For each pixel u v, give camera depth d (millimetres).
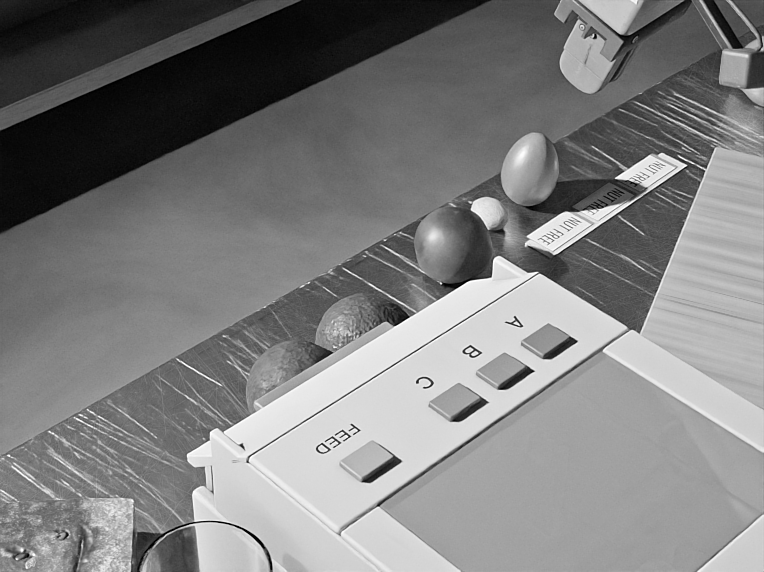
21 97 2322
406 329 849
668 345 1050
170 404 1011
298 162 2641
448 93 2823
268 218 2514
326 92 2819
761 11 3085
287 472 727
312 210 2534
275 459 733
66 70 2385
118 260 2421
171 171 2614
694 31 3017
